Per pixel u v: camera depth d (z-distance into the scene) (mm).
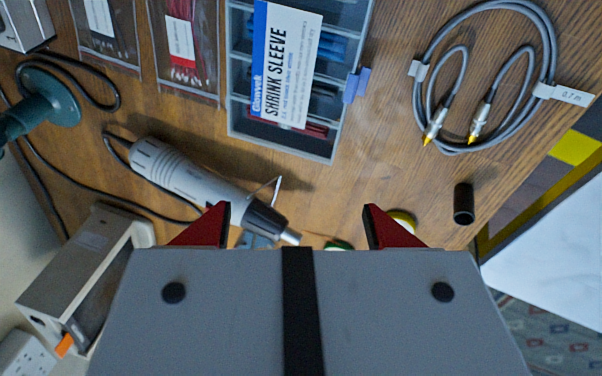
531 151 327
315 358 82
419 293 102
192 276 101
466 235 419
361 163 389
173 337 87
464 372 86
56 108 439
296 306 93
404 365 86
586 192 440
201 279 100
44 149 526
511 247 534
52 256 730
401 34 289
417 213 416
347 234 474
